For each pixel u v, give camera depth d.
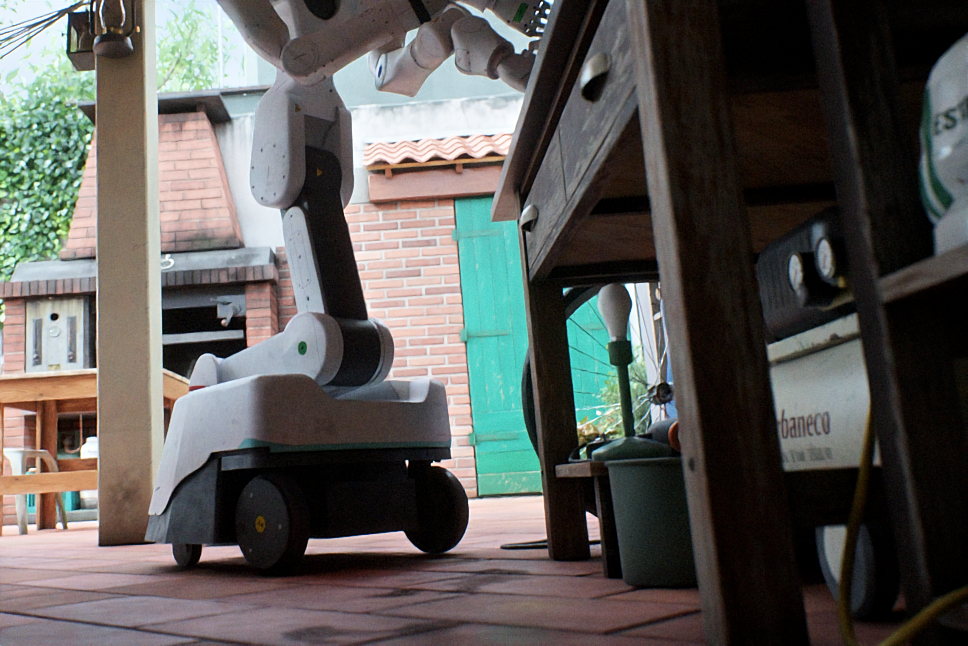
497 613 1.202
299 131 2.252
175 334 7.498
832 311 1.183
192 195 7.959
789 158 1.354
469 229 7.456
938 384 0.810
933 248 1.071
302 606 1.388
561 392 1.952
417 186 7.460
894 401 0.813
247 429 1.940
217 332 7.480
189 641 1.122
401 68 2.193
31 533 5.239
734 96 1.112
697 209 0.935
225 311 7.443
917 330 0.820
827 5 0.885
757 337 0.907
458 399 7.206
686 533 1.355
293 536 1.863
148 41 3.835
